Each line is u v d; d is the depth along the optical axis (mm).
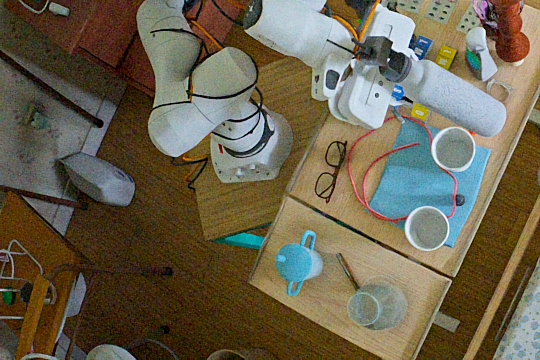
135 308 1920
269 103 1406
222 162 1293
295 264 1121
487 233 1984
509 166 2040
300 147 1376
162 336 1894
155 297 1933
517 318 1401
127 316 1911
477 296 1930
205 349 1884
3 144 1551
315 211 1263
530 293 1415
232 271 1960
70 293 1468
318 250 1233
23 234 1472
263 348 1888
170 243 1988
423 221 1234
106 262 1967
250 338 1897
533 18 1356
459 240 1234
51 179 1856
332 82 946
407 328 1188
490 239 1979
